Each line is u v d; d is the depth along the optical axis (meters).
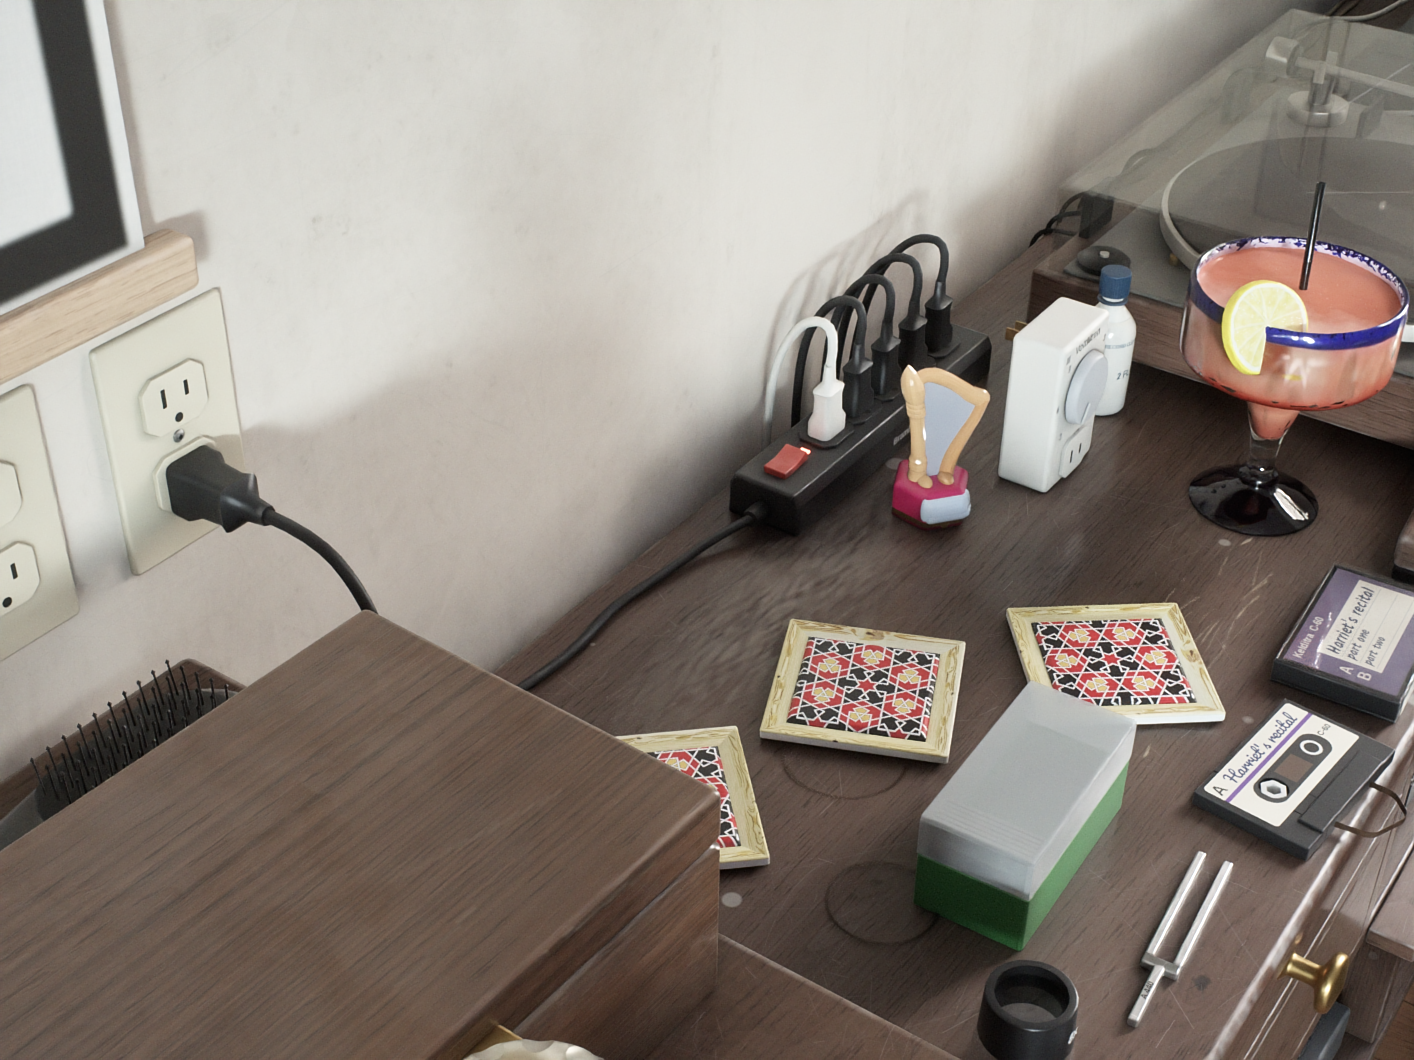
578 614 1.116
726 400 1.246
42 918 0.598
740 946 0.721
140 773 0.653
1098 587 1.144
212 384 0.846
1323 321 1.116
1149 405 1.317
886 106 1.291
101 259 0.754
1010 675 1.076
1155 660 1.076
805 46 1.176
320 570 0.959
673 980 0.671
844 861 0.954
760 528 1.190
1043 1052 0.814
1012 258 1.562
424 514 1.016
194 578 0.885
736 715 1.044
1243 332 1.088
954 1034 0.866
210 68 0.789
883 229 1.350
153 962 0.584
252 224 0.839
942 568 1.158
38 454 0.777
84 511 0.814
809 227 1.259
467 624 1.085
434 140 0.920
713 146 1.128
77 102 0.719
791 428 1.230
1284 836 0.960
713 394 1.229
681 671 1.075
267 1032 0.562
